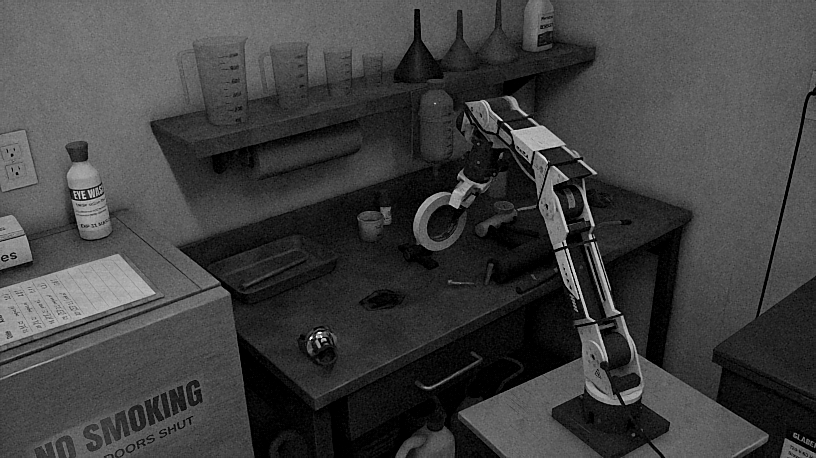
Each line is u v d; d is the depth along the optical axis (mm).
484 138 1439
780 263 1936
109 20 1510
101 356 1185
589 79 2238
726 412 1301
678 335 2258
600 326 1241
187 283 1332
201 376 1321
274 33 1756
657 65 2047
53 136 1512
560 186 1342
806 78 1751
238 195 1832
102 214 1495
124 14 1525
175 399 1301
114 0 1504
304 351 1508
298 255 1901
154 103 1624
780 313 1572
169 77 1627
